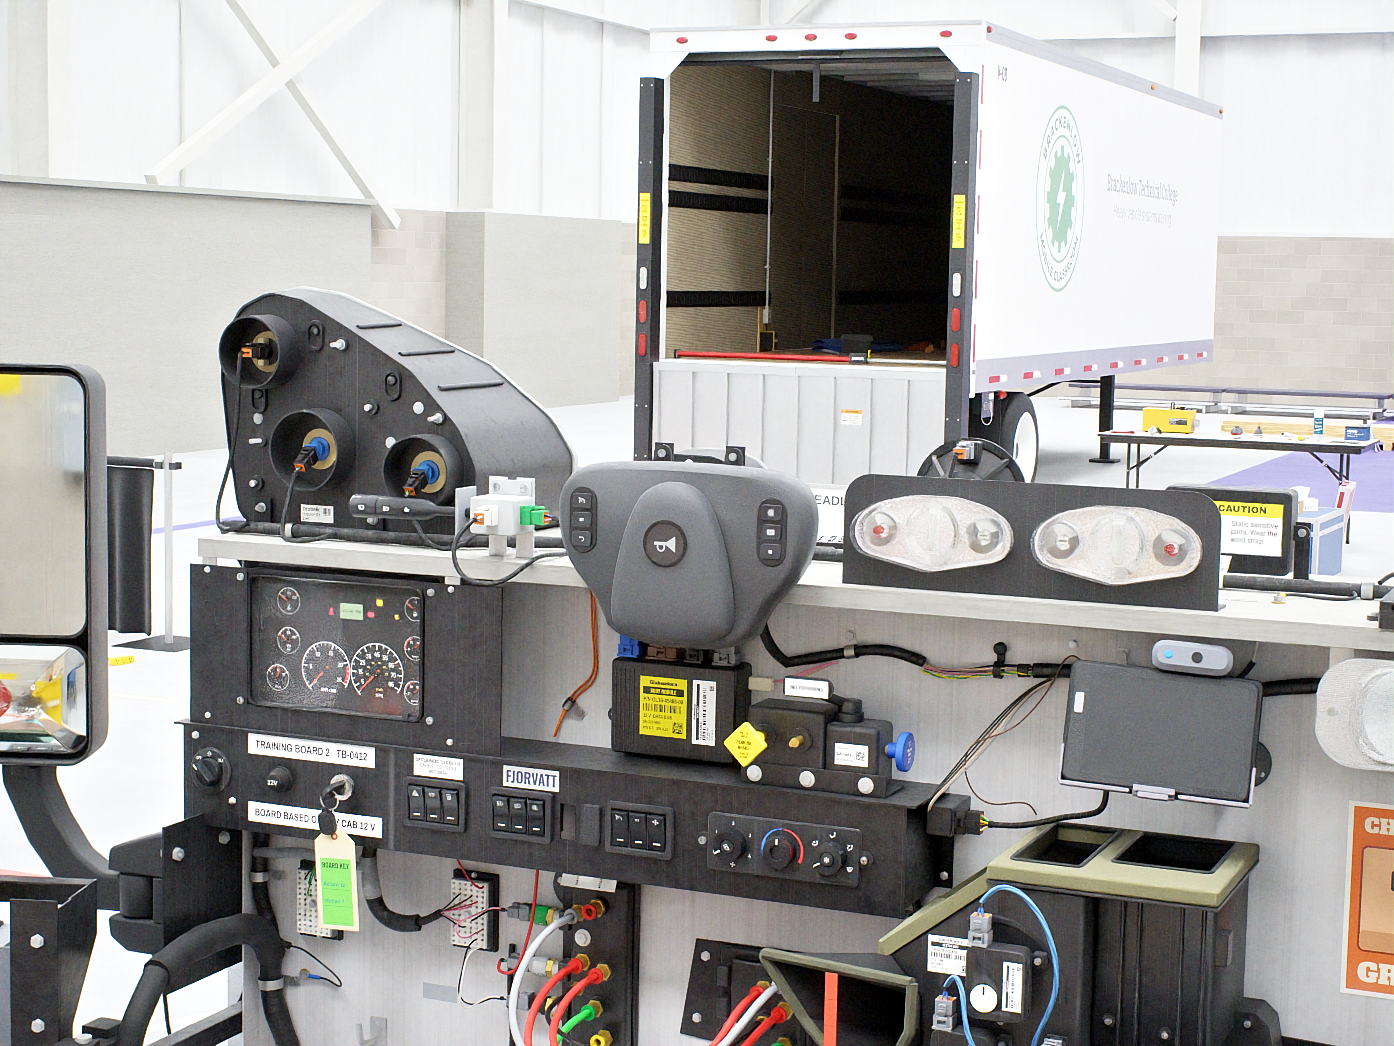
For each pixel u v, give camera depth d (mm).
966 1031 2454
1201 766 2481
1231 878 2450
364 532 2975
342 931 3109
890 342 20767
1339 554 14428
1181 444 16199
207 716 3026
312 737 2958
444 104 29031
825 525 6609
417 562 2879
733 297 19170
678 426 17665
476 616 2856
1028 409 18327
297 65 25234
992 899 2494
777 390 17316
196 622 3025
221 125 24037
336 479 3042
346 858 2921
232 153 25012
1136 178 21089
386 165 27957
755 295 19600
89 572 3054
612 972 2906
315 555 2938
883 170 22387
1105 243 20191
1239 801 2469
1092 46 35477
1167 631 2510
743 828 2726
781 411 17317
